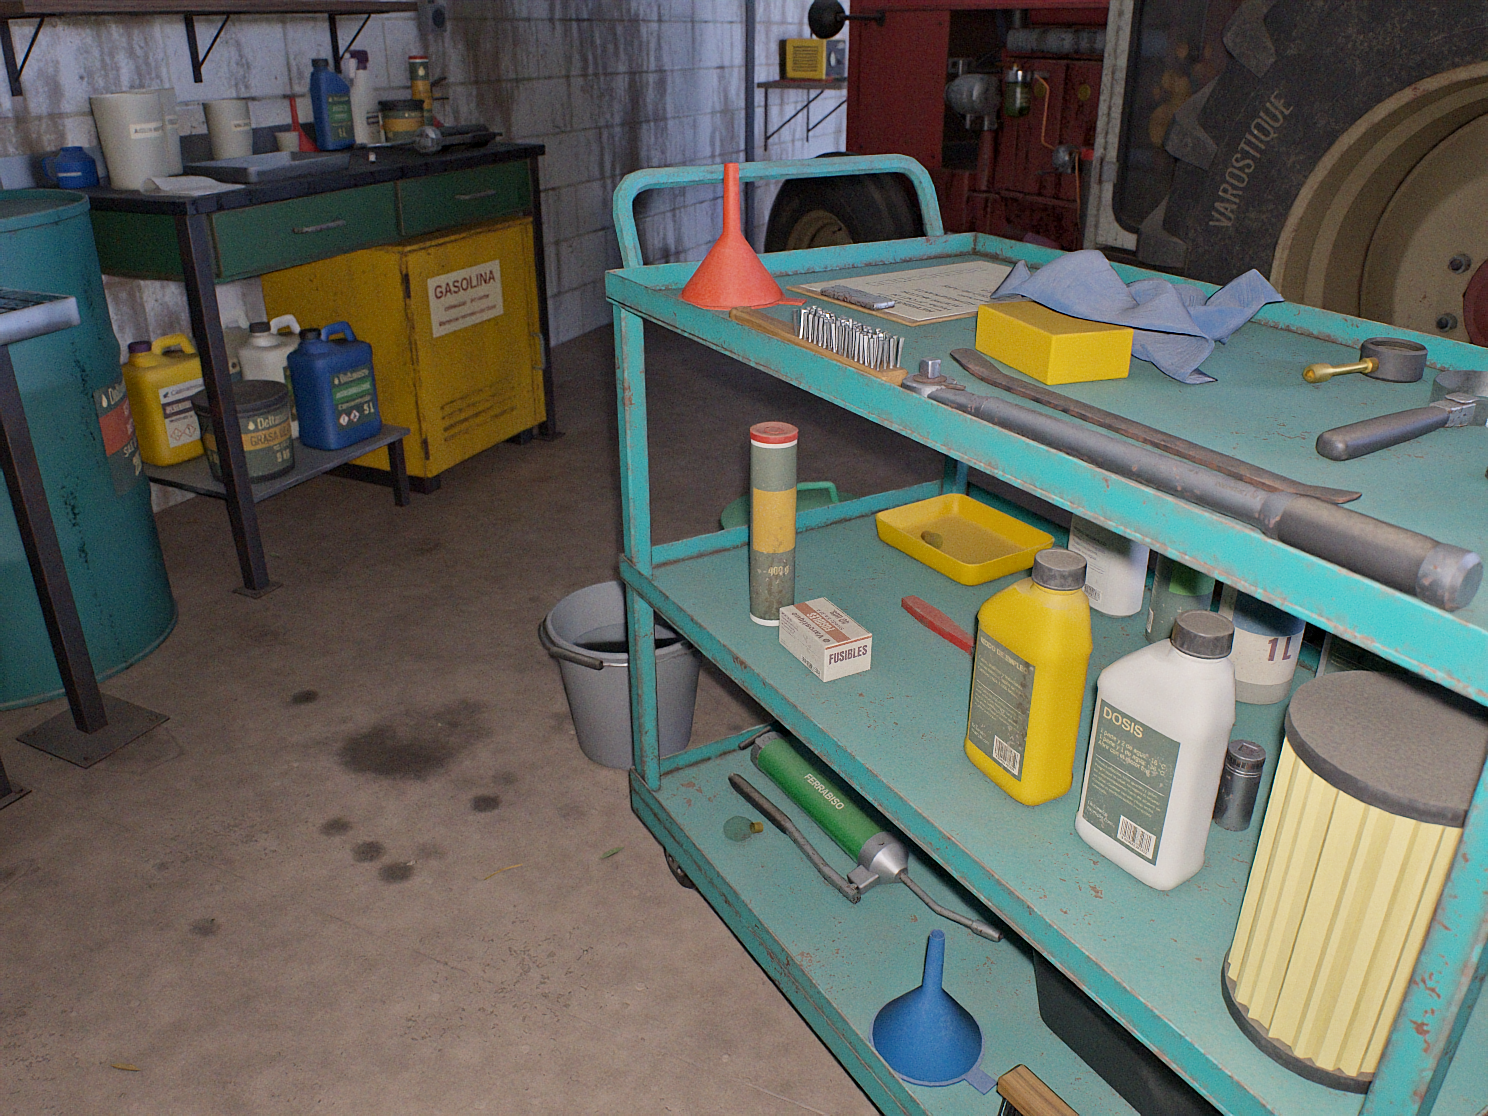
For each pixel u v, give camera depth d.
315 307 2.941
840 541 1.560
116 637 2.177
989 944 1.317
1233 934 0.875
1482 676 0.523
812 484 2.020
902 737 1.128
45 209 2.052
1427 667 0.548
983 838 0.986
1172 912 0.899
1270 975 0.762
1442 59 1.734
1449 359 1.035
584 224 4.515
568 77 4.238
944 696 1.198
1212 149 2.116
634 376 1.333
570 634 1.978
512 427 3.284
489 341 3.113
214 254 2.250
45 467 1.982
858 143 4.142
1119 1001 0.798
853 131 4.145
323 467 2.642
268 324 2.721
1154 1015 0.769
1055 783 1.020
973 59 3.632
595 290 4.678
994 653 1.013
